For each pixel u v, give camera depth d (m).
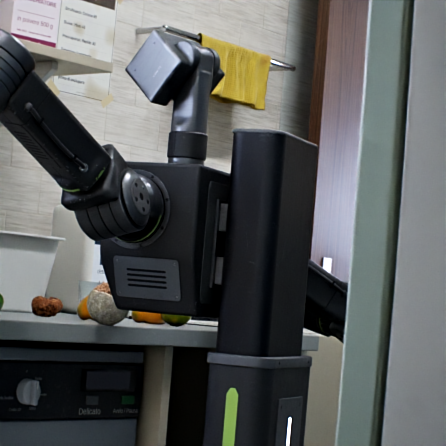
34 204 3.150
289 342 2.138
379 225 0.500
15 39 1.798
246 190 2.063
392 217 0.498
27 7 2.891
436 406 0.477
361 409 0.497
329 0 3.817
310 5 4.005
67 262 2.998
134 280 2.102
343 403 0.502
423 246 0.487
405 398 0.486
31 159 3.138
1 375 2.298
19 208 3.113
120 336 2.436
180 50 2.199
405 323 0.489
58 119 1.870
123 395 2.545
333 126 3.853
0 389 2.297
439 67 0.490
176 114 2.212
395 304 0.492
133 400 2.561
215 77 2.246
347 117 3.917
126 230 1.997
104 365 2.502
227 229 2.077
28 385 2.325
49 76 2.872
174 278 2.073
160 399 2.576
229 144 3.721
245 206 2.062
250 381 2.022
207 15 3.628
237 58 3.556
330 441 3.132
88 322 2.471
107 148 1.982
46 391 2.384
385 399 0.491
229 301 2.059
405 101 0.502
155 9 3.461
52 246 2.757
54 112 1.863
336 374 3.141
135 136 3.419
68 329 2.331
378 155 0.503
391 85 0.502
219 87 3.486
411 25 0.504
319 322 2.468
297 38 3.958
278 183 2.060
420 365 0.483
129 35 3.388
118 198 1.967
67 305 2.986
